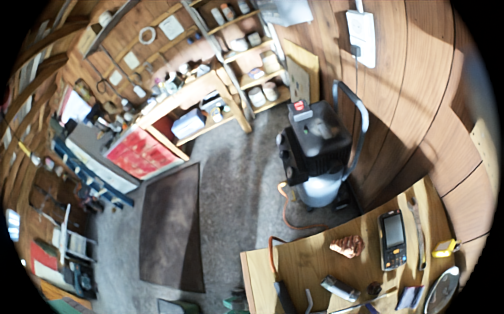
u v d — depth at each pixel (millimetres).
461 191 100
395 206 270
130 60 1387
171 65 1627
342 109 792
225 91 1479
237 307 655
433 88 155
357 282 218
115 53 1225
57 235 1205
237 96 2019
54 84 954
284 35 1097
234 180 1658
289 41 1051
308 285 267
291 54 1148
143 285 1248
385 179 537
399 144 382
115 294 1219
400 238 207
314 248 318
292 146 682
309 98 1150
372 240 260
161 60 1537
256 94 1881
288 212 1243
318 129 543
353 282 223
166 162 2110
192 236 1455
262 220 1294
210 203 1614
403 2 88
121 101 1789
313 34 644
